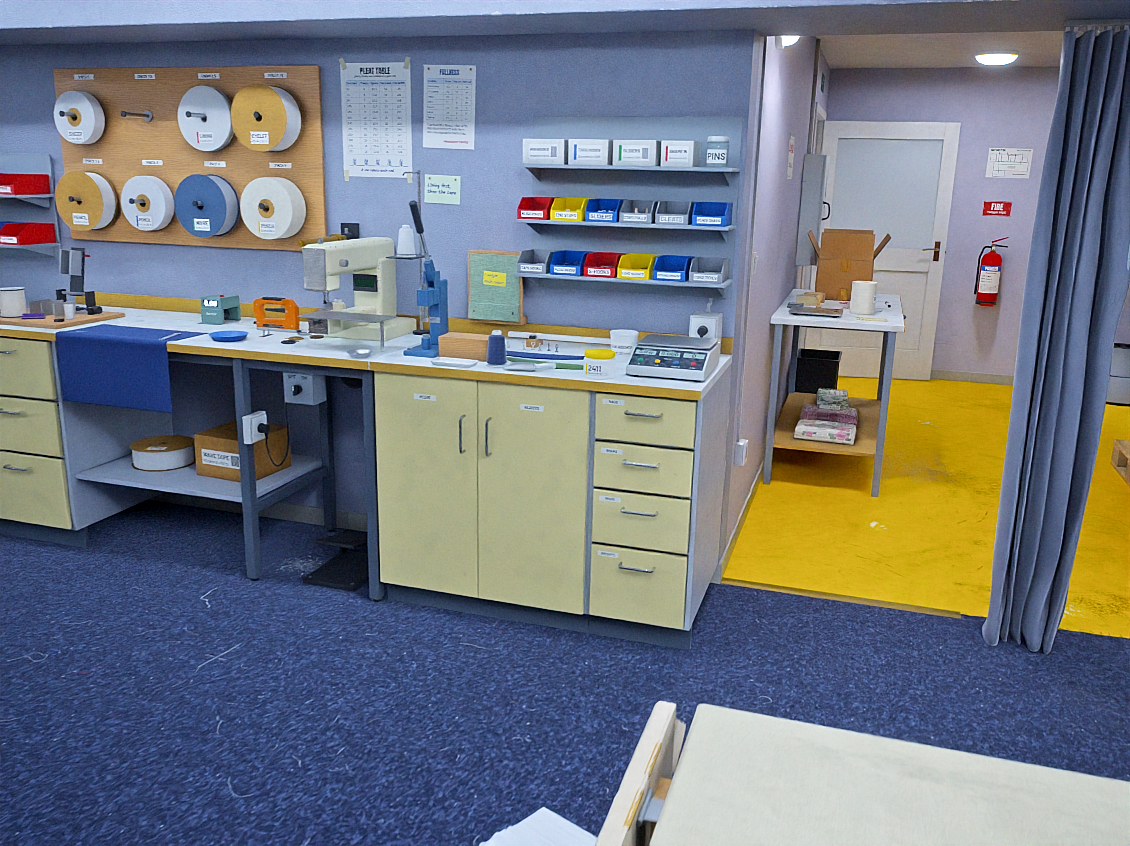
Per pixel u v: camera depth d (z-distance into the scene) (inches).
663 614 121.08
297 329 144.34
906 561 154.14
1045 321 118.11
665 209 131.74
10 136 165.10
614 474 118.60
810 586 143.89
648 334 137.63
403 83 140.98
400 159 143.94
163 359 134.48
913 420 244.51
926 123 274.24
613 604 122.92
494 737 103.76
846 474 198.68
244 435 134.46
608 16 117.05
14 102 163.16
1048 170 113.45
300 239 151.12
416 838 87.84
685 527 117.38
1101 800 43.61
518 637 126.11
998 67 270.70
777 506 178.45
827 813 42.32
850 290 207.63
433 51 138.46
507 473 123.14
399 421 126.23
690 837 40.56
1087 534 167.83
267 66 145.80
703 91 128.32
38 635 123.72
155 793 93.27
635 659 121.10
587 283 138.79
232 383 163.08
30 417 145.95
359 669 117.16
